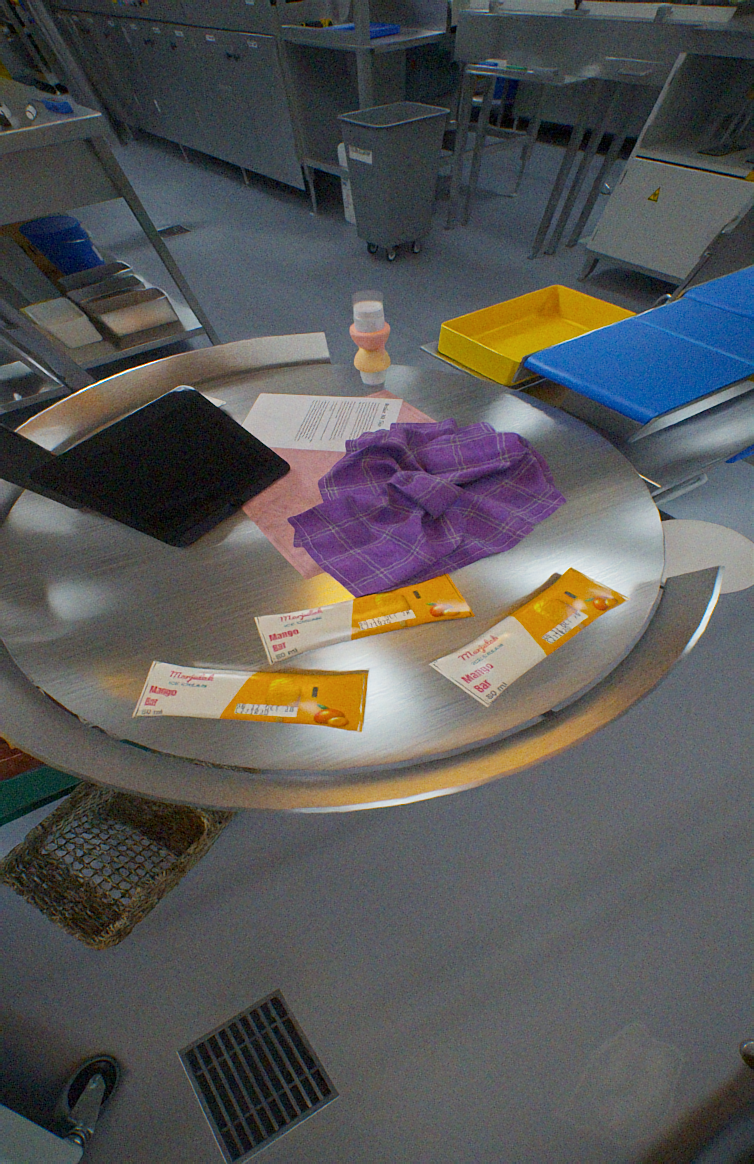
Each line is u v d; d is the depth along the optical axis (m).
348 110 2.144
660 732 0.932
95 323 1.625
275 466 0.408
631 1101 0.658
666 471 0.509
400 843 0.852
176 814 0.888
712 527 0.746
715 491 1.272
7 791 0.334
